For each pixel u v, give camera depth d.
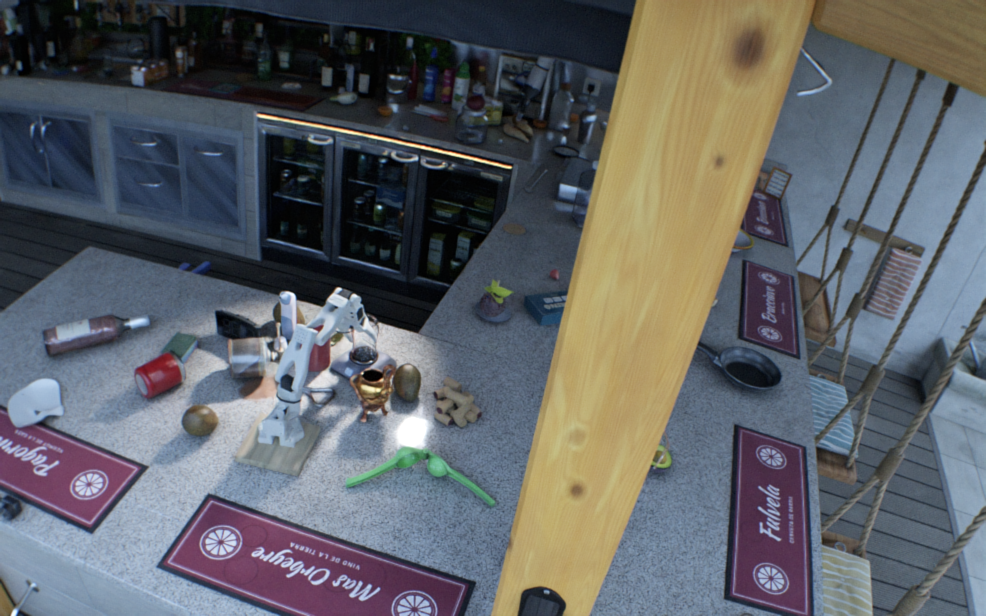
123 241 3.881
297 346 1.602
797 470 1.901
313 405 1.775
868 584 2.004
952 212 3.512
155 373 1.652
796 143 3.551
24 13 3.544
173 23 3.866
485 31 0.739
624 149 0.611
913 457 3.622
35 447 1.506
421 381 1.909
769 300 2.572
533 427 1.851
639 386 0.771
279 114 3.265
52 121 3.584
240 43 3.624
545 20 0.713
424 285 3.748
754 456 1.911
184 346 1.808
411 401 1.835
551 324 2.204
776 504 1.790
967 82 0.488
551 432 0.843
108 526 1.403
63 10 3.897
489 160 3.242
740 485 1.819
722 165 0.597
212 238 3.887
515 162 3.168
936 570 1.464
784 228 3.123
